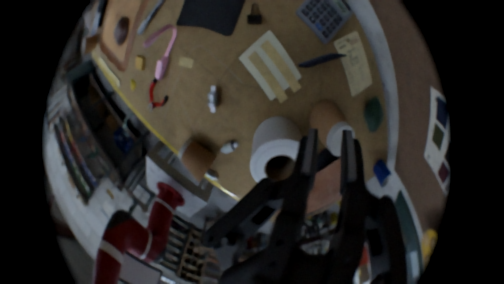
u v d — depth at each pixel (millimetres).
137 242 256
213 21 186
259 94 288
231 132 365
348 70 196
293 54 217
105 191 938
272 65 241
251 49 225
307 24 161
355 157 53
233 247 62
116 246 158
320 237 1255
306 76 240
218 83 283
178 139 409
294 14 157
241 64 250
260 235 3121
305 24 166
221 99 308
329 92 247
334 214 2141
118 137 1199
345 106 254
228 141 385
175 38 207
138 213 1318
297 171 70
